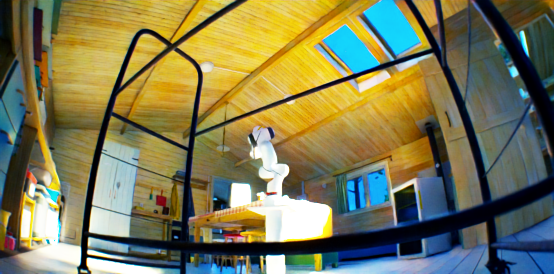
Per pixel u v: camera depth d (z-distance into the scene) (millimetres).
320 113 4512
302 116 4672
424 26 787
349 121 4516
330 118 4472
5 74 492
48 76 2093
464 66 2122
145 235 4424
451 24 2477
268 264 1851
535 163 1379
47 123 3045
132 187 4138
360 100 4069
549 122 155
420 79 3430
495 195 1581
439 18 533
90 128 4324
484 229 1544
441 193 2395
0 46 479
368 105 4113
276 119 4878
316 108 4435
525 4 1558
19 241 857
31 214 1204
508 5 1780
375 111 4182
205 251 375
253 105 4694
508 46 212
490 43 1970
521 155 1506
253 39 3239
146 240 472
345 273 1969
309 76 3920
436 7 505
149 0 2137
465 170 1847
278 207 1949
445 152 3950
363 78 3910
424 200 2318
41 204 1353
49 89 2635
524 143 1511
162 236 4609
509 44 210
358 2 2643
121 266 1759
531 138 1467
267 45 3438
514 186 1477
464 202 1753
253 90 4393
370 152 5102
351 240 262
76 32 2105
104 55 2648
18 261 567
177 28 2667
